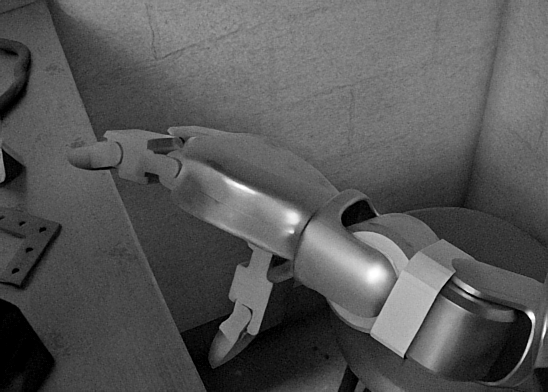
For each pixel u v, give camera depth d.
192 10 0.848
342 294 0.335
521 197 1.247
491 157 1.301
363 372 0.716
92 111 0.886
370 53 1.036
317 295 1.442
